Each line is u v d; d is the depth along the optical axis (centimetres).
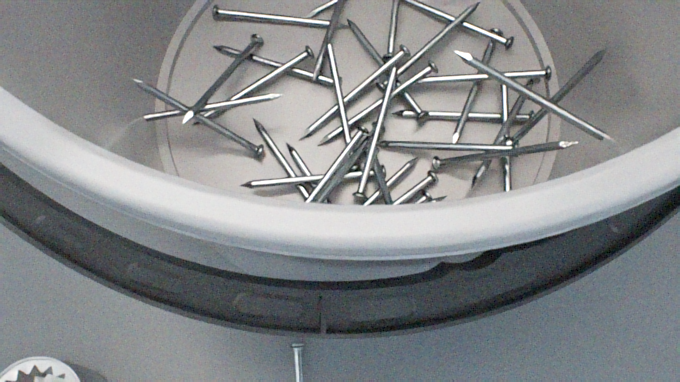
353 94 42.0
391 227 15.7
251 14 43.8
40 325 39.8
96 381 37.1
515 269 23.8
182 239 41.0
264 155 41.8
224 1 44.7
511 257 23.8
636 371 38.5
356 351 39.1
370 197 40.2
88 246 21.0
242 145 41.0
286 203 16.0
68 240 20.8
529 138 41.8
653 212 24.6
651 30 31.5
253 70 43.4
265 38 44.0
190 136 42.3
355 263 23.9
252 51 43.0
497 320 39.4
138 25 39.4
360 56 43.5
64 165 16.2
